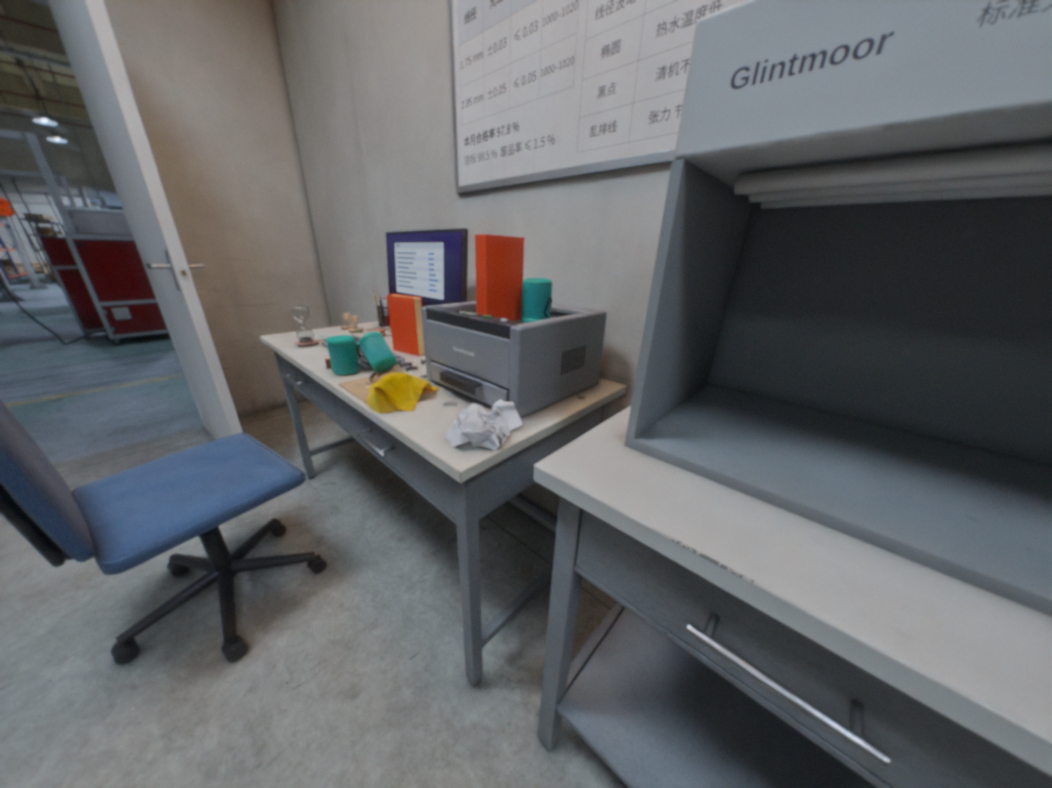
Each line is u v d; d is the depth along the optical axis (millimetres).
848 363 631
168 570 1234
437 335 900
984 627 294
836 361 642
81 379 2963
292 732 827
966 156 325
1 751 776
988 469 492
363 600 1149
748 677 400
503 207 1170
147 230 1432
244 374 2323
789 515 421
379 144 1564
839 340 631
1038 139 303
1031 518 397
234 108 1929
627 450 554
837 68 303
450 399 881
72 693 884
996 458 520
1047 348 481
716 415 643
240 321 2226
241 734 821
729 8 341
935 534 371
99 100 1294
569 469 502
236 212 2062
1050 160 296
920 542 360
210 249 2026
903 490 442
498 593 1185
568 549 554
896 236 550
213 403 1646
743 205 623
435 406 839
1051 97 239
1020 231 470
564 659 671
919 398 581
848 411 649
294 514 1514
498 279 828
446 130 1255
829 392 661
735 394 745
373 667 963
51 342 4062
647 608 478
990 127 281
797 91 324
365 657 987
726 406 683
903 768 315
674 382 623
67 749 784
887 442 560
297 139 2153
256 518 1485
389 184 1595
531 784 755
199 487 957
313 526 1451
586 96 870
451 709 878
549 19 881
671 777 629
